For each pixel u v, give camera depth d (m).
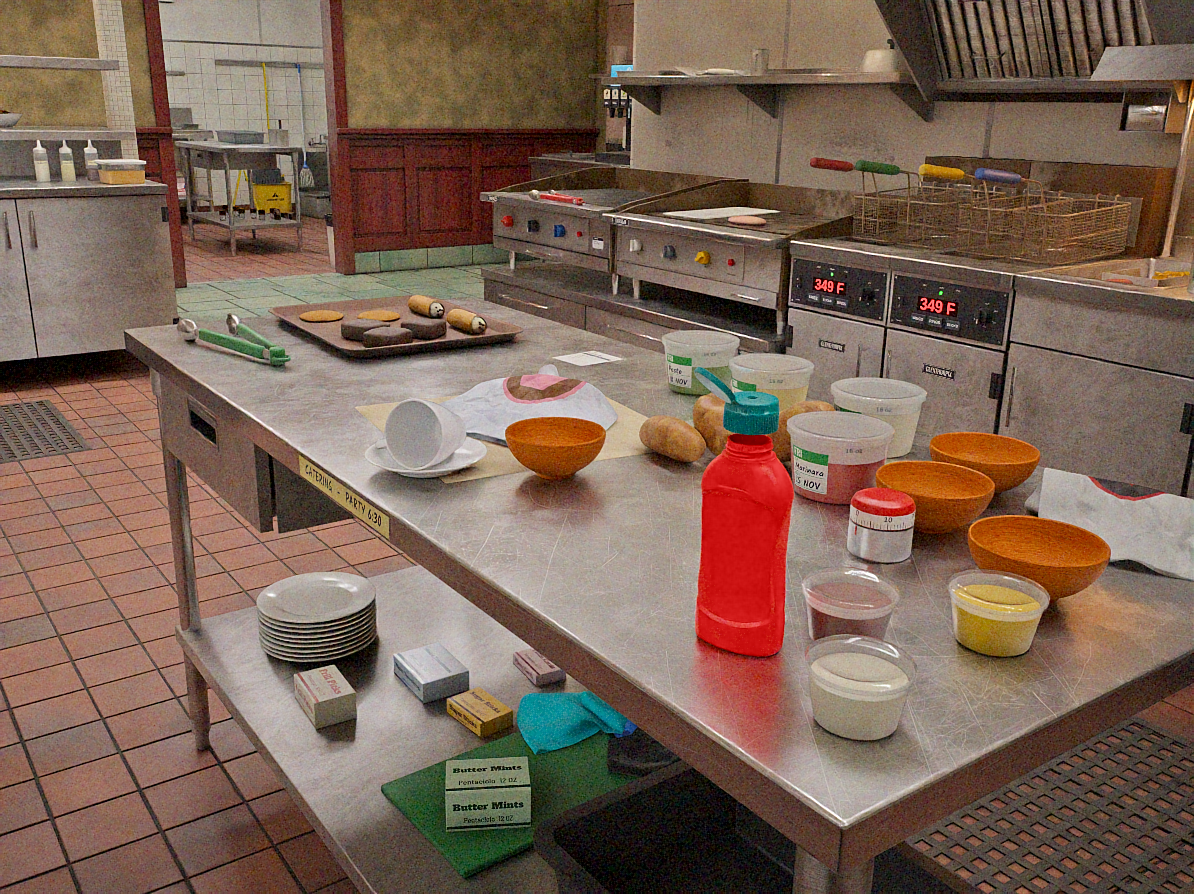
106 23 6.004
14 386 5.156
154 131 7.445
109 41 6.033
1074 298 2.688
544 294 4.569
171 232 7.713
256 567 3.227
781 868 1.567
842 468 1.207
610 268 4.237
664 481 1.293
